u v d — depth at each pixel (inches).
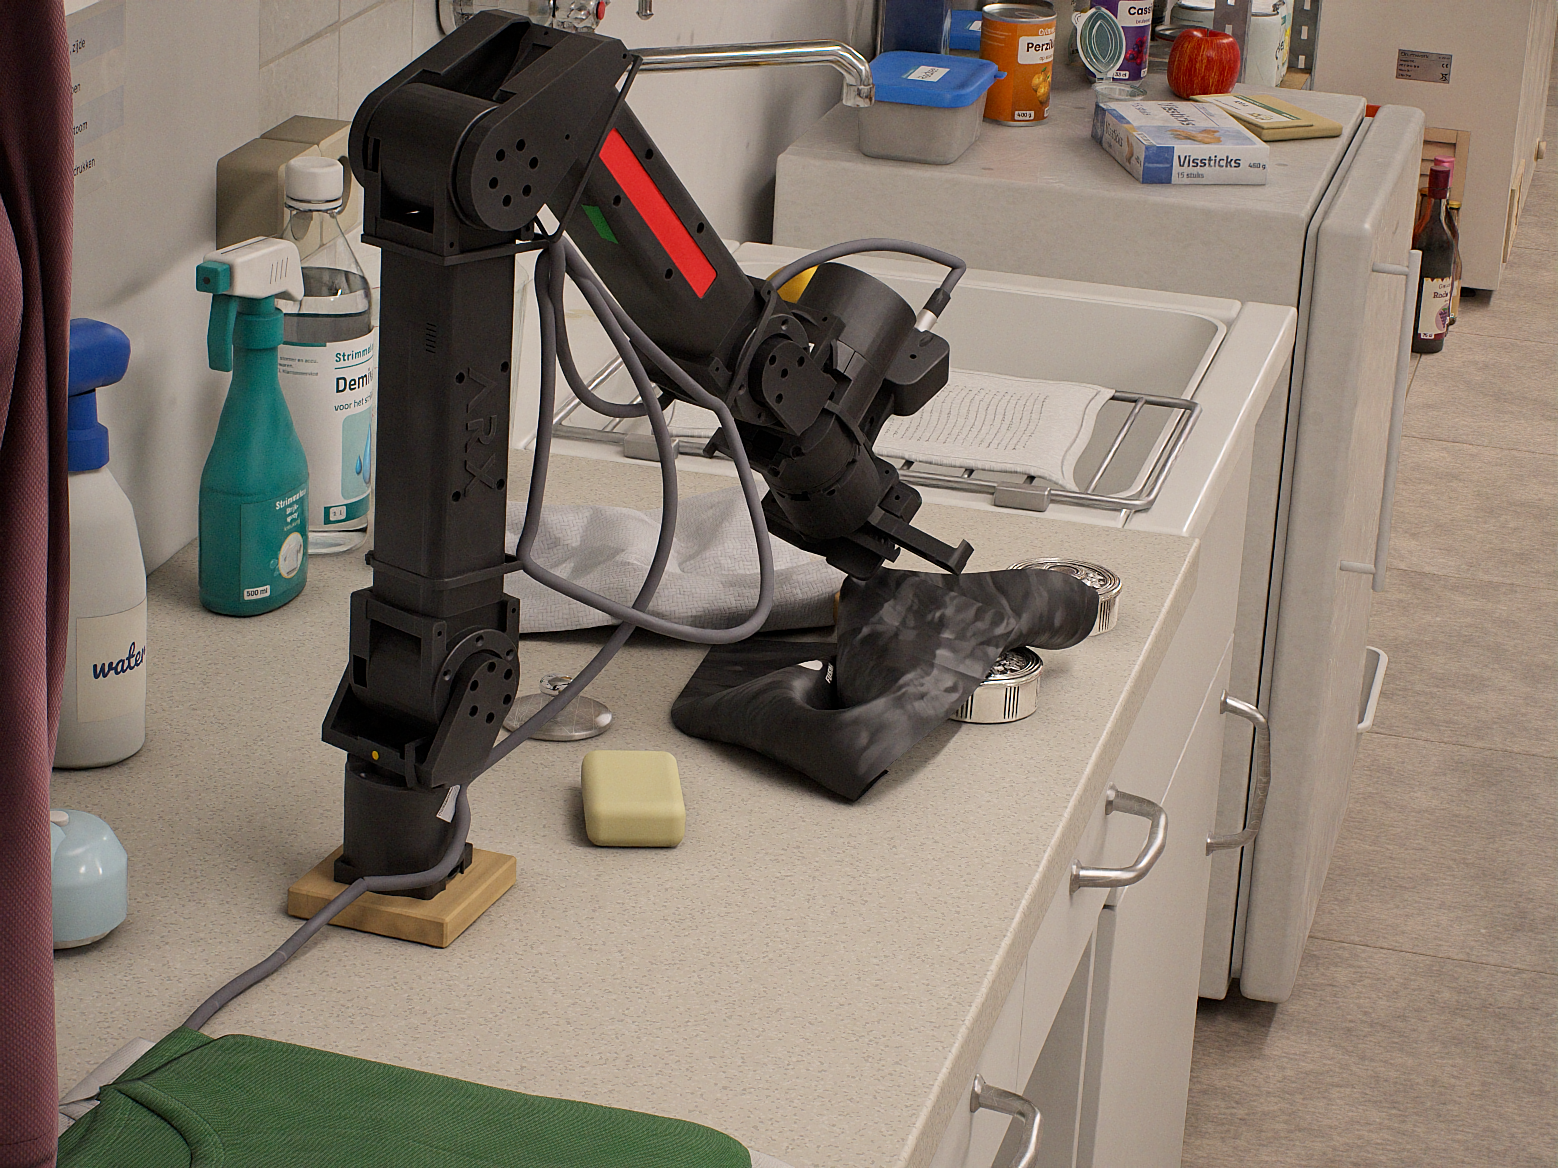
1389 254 151.66
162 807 81.12
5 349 33.98
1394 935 163.48
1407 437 230.34
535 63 72.78
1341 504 145.83
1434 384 241.07
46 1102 36.30
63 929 73.76
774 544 96.35
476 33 74.20
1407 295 144.05
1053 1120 106.53
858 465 83.84
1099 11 159.91
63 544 35.20
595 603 76.01
